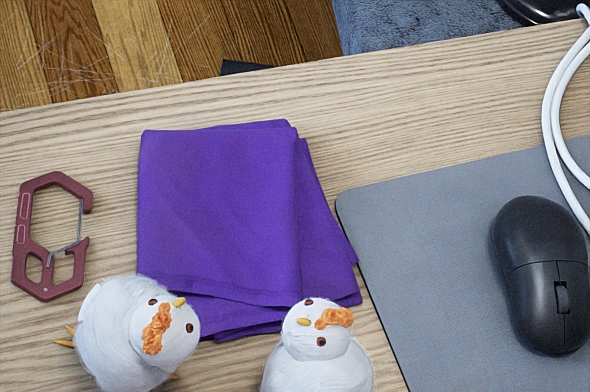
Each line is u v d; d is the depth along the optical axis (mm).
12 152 1043
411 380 1012
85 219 1028
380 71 1140
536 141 1136
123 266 1016
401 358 1019
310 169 1081
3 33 1986
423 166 1105
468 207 1090
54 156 1048
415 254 1061
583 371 1041
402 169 1100
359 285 1045
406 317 1035
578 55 1178
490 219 1088
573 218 1069
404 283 1048
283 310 1010
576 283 1038
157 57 2015
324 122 1107
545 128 1133
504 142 1130
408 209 1079
